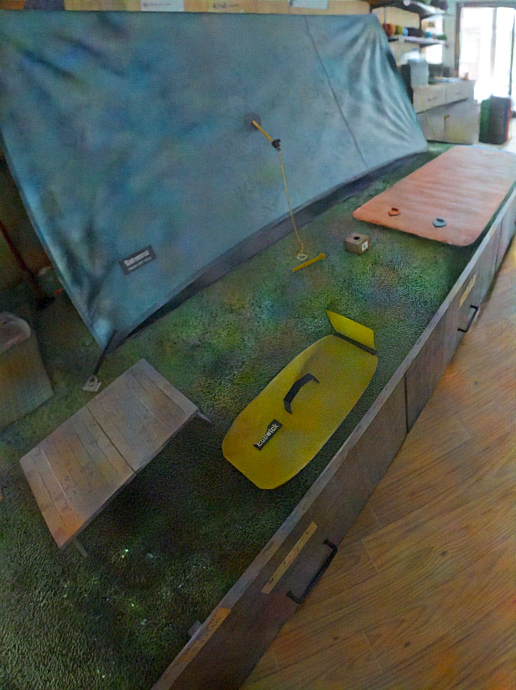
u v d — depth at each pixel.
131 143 0.715
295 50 1.289
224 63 0.999
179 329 0.708
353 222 1.240
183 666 0.187
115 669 0.155
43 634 0.154
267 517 0.374
